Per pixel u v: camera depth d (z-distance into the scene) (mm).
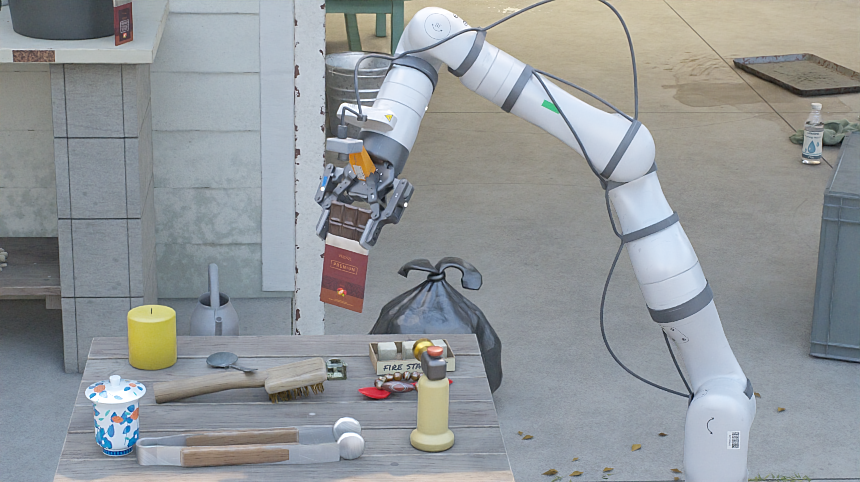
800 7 8521
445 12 2462
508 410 4038
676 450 3858
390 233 5207
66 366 4181
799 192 5675
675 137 6269
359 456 2396
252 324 4505
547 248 5108
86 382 2607
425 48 2450
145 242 4192
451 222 5316
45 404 4019
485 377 2659
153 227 4435
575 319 4583
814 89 6859
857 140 4690
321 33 3384
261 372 2548
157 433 2448
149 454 2347
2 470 3703
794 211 5486
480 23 8031
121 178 4042
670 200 5567
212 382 2535
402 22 6488
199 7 4427
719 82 7056
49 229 4586
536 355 4349
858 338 4326
